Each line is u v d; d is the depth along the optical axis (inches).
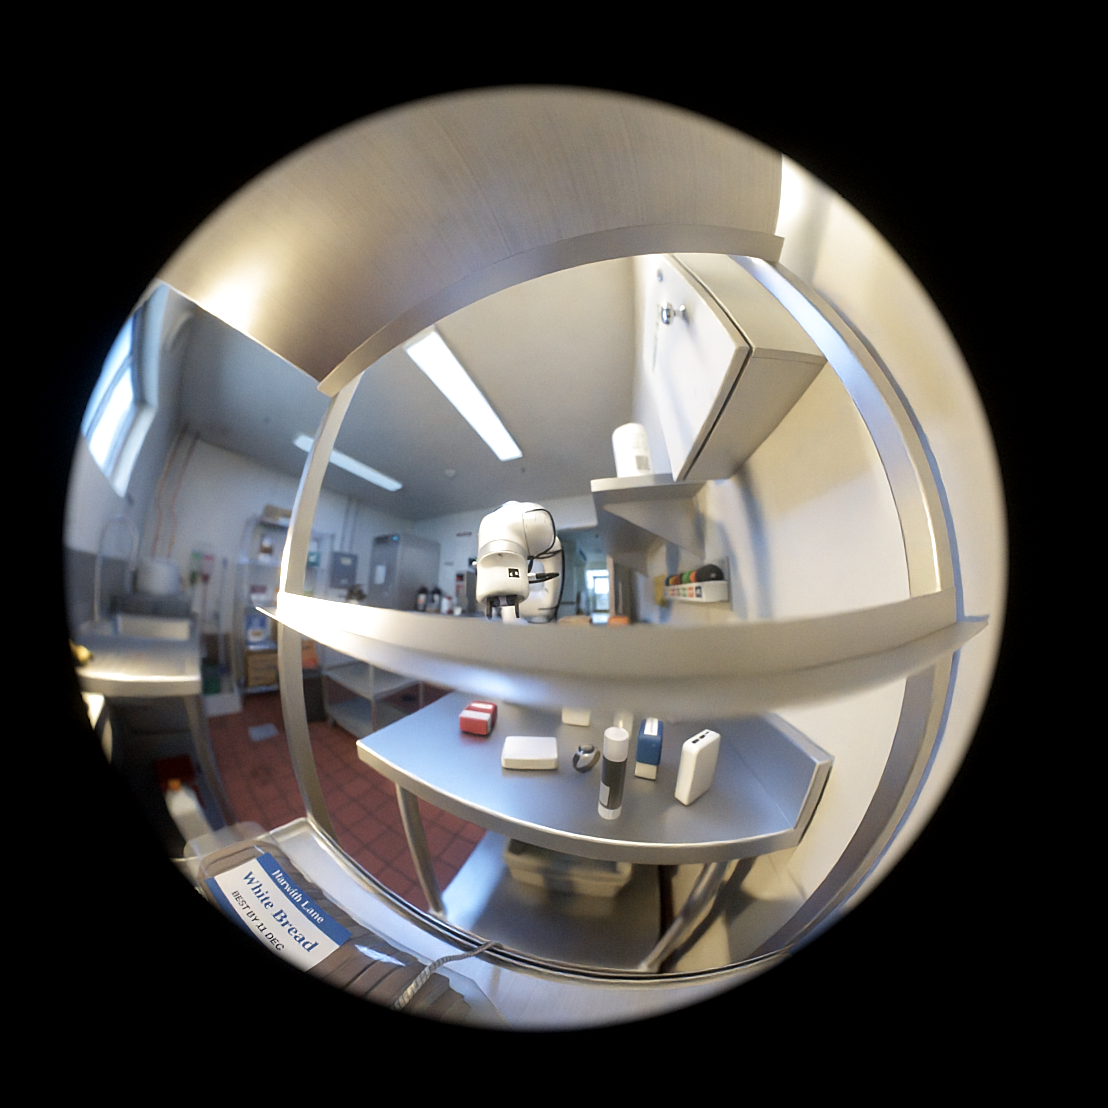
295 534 8.35
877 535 3.72
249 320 3.61
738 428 9.38
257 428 45.12
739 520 13.99
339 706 55.37
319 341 6.40
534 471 91.45
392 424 59.28
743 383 6.68
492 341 37.32
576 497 115.87
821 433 5.64
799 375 5.20
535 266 5.13
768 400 7.06
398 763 10.76
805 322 2.85
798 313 2.90
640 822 7.03
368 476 83.56
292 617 6.03
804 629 2.18
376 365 38.74
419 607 111.23
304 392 39.79
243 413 37.20
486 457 80.89
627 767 11.23
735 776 8.21
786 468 8.46
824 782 3.70
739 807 6.09
